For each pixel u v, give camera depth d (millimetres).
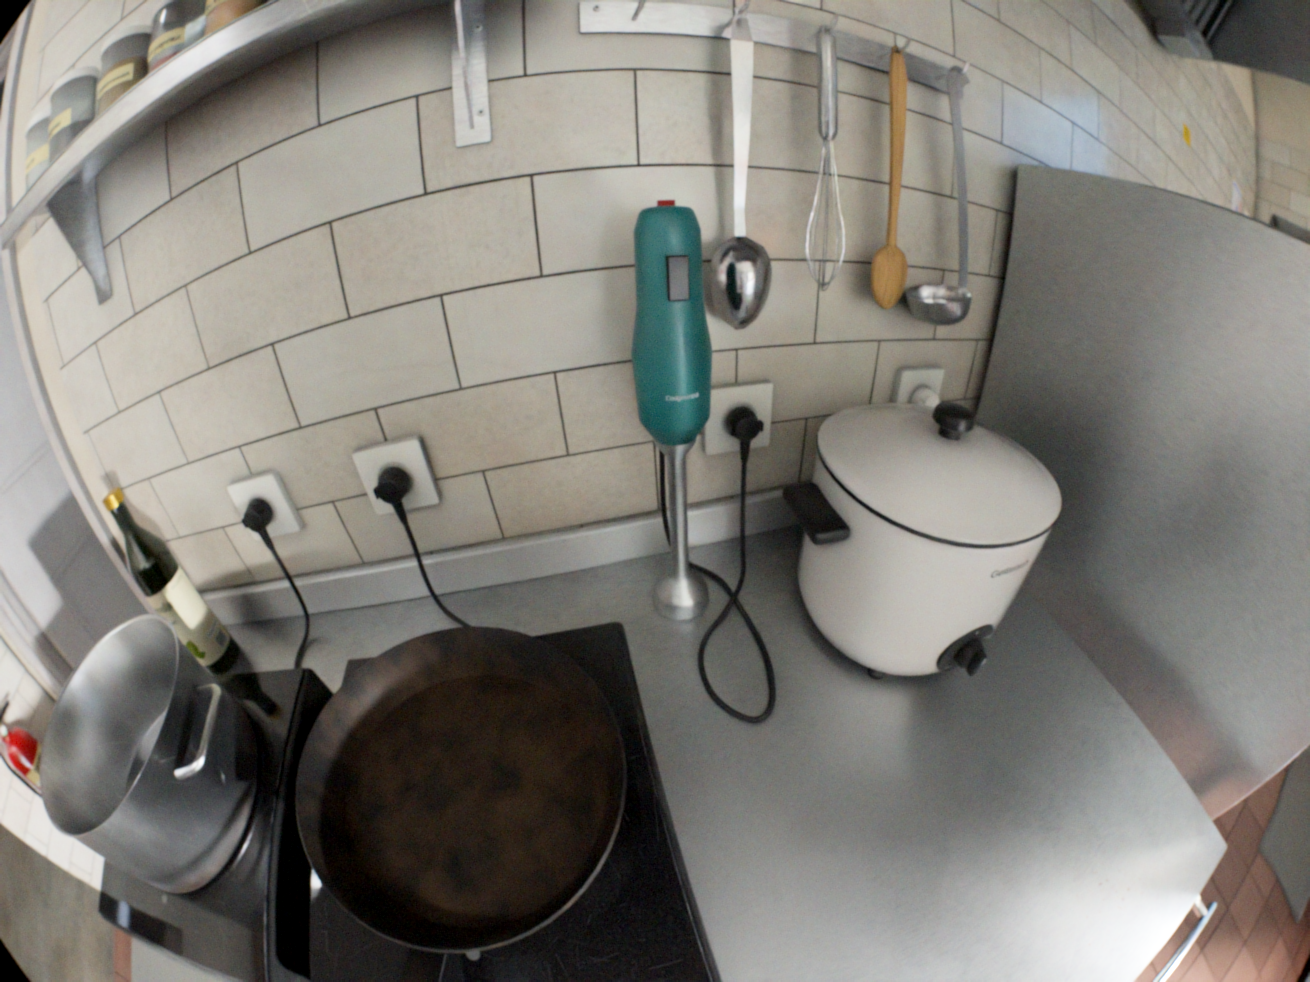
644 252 309
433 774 282
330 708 278
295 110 223
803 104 355
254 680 327
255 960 109
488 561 541
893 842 291
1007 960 172
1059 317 444
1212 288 223
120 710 196
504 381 446
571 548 566
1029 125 395
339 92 232
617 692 360
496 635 356
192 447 345
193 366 305
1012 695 390
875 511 350
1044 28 295
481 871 224
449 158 309
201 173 207
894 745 370
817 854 293
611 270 414
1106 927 154
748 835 314
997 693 396
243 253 276
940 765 344
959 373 605
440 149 301
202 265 259
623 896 222
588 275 411
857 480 376
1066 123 395
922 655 392
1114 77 337
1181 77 310
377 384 402
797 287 473
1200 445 283
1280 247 122
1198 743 257
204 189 218
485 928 188
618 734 280
